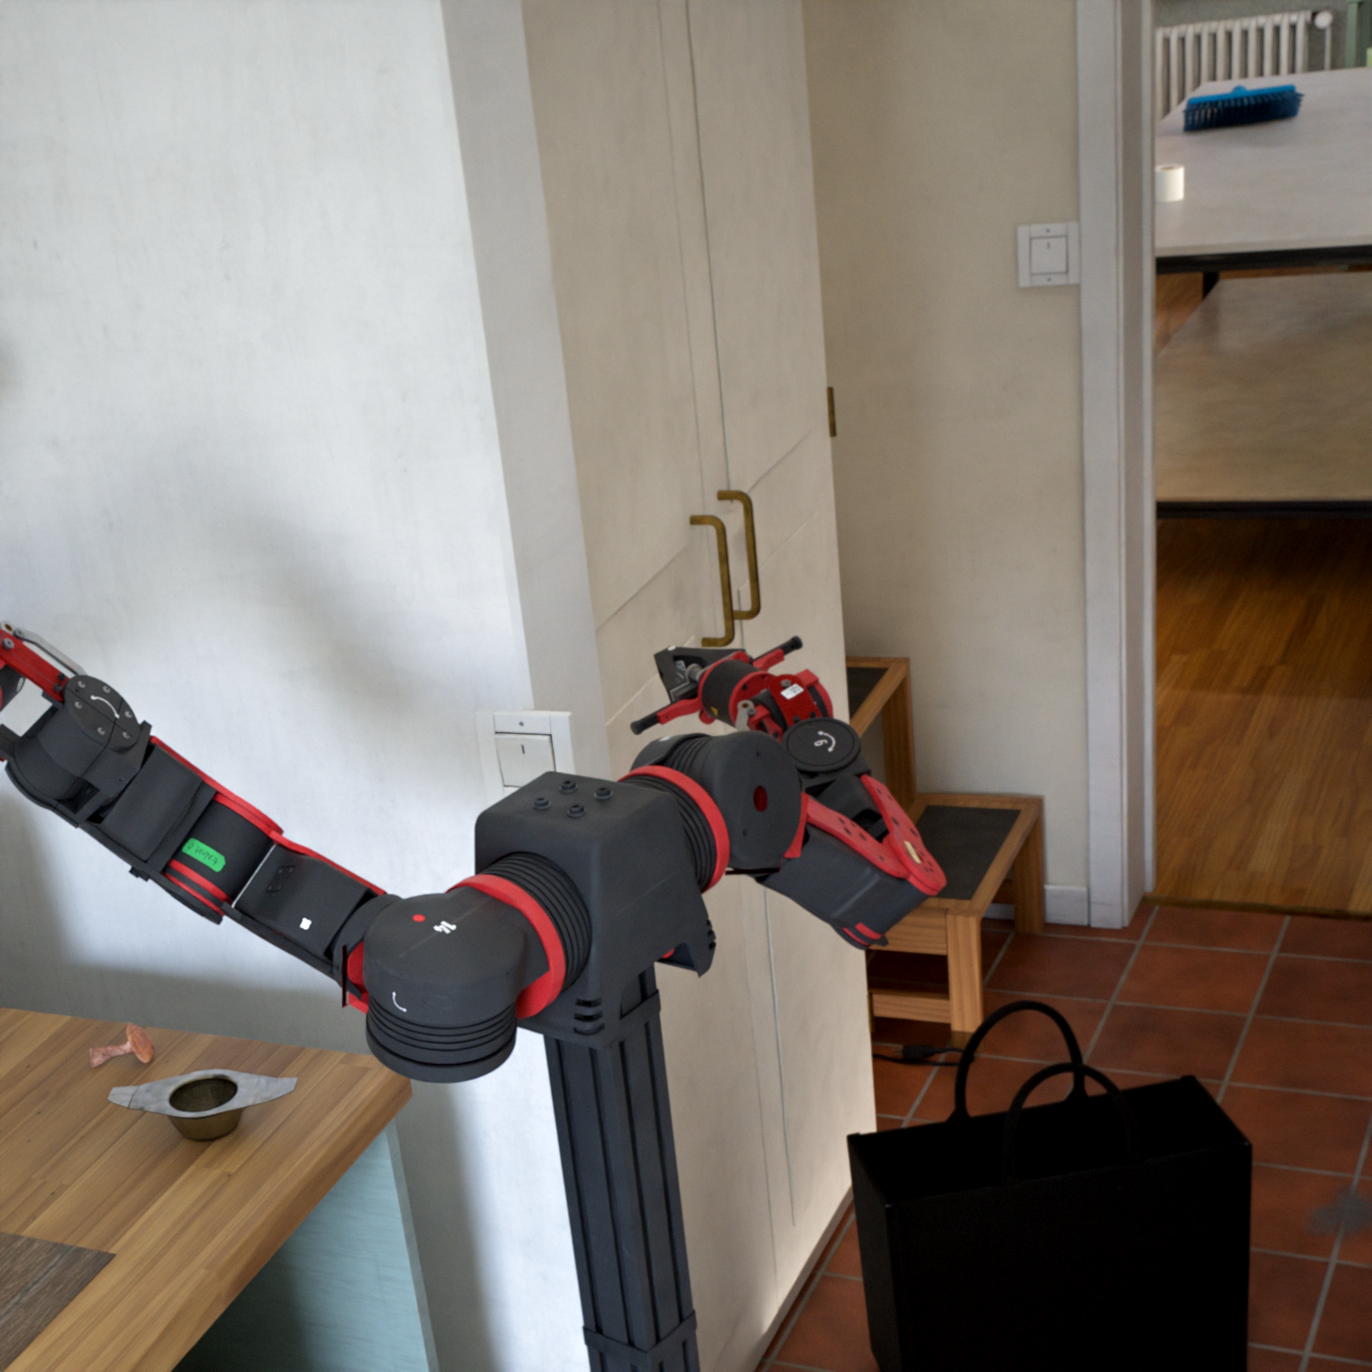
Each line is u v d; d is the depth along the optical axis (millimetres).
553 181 2093
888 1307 2732
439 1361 2381
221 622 2063
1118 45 3156
